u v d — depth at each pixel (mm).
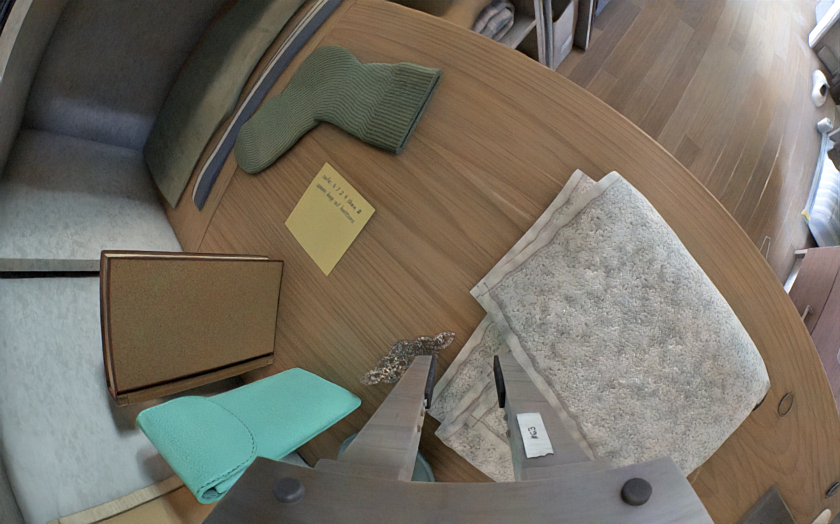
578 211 181
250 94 331
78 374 176
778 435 109
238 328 259
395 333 254
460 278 234
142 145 497
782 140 569
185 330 206
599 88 924
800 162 526
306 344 291
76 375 173
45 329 167
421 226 246
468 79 230
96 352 209
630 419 154
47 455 99
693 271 144
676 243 151
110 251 158
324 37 293
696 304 140
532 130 212
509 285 206
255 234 321
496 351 215
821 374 90
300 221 293
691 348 140
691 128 781
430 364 138
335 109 268
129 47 331
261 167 308
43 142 257
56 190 246
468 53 229
